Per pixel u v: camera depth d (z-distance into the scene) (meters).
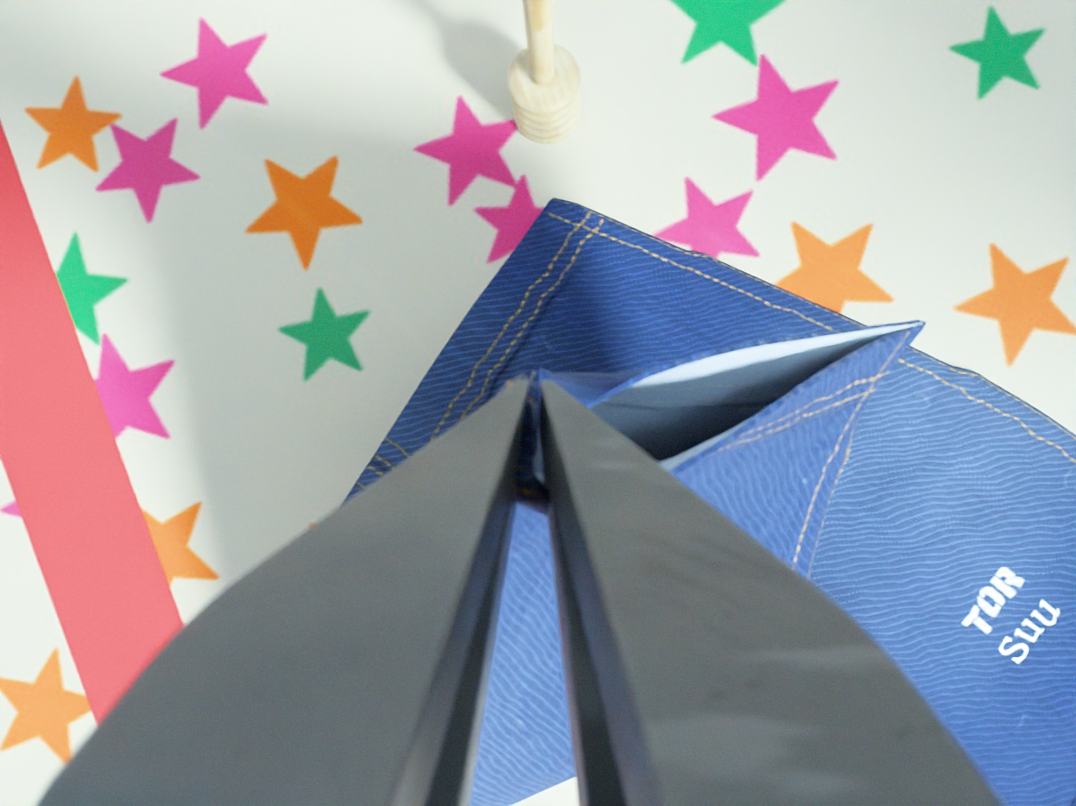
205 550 0.250
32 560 0.252
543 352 0.241
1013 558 0.235
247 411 0.251
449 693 0.063
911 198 0.242
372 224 0.251
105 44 0.257
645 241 0.244
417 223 0.250
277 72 0.254
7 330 0.255
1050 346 0.239
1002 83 0.242
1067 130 0.241
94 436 0.252
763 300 0.241
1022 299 0.240
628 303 0.241
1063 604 0.233
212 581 0.249
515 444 0.099
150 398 0.252
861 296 0.242
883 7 0.245
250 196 0.253
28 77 0.258
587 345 0.240
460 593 0.064
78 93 0.257
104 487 0.252
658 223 0.246
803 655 0.057
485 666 0.090
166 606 0.249
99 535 0.251
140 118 0.256
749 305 0.240
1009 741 0.232
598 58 0.249
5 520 0.253
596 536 0.072
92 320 0.254
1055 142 0.241
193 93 0.255
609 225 0.244
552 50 0.205
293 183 0.252
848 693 0.054
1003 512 0.235
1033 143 0.241
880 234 0.242
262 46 0.254
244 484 0.250
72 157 0.256
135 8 0.257
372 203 0.251
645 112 0.247
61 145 0.257
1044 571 0.234
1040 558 0.234
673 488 0.081
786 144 0.245
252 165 0.253
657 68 0.248
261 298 0.252
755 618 0.061
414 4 0.252
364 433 0.248
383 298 0.250
